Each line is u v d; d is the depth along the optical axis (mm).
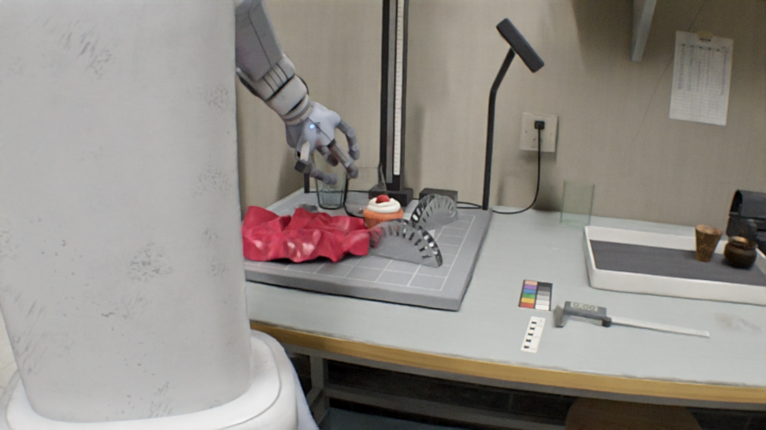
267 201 1516
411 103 1323
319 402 1557
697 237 937
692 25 1078
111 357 226
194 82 210
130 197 210
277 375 292
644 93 1160
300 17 1330
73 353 220
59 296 211
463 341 687
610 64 1163
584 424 974
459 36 1241
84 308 216
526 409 1490
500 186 1324
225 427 245
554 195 1293
